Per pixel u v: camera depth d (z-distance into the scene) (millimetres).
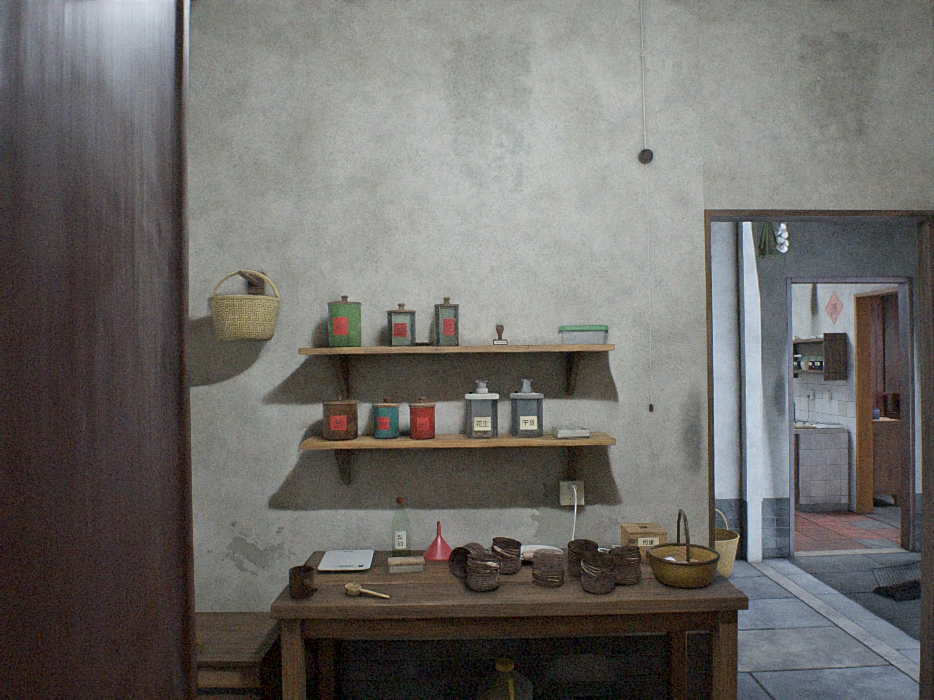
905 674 2959
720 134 2468
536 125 2463
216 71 2457
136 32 92
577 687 2444
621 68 2467
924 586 2555
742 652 3270
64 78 74
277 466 2445
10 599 65
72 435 75
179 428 108
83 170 78
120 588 85
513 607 1857
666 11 2471
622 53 2468
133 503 89
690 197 2465
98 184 81
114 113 85
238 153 2454
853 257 4881
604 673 2444
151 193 97
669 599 1861
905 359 4923
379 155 2458
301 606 1853
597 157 2464
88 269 79
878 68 2475
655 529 2227
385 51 2462
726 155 2467
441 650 2441
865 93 2474
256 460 2445
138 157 93
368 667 2439
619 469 2454
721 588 1937
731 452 4861
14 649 65
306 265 2452
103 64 83
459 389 2452
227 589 2439
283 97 2457
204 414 2445
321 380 2449
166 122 104
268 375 2448
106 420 83
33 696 67
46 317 71
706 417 2458
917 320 4880
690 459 2456
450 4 2465
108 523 83
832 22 2475
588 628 1895
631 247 2462
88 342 79
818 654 3212
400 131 2459
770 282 4875
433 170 2459
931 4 2479
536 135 2463
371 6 2463
